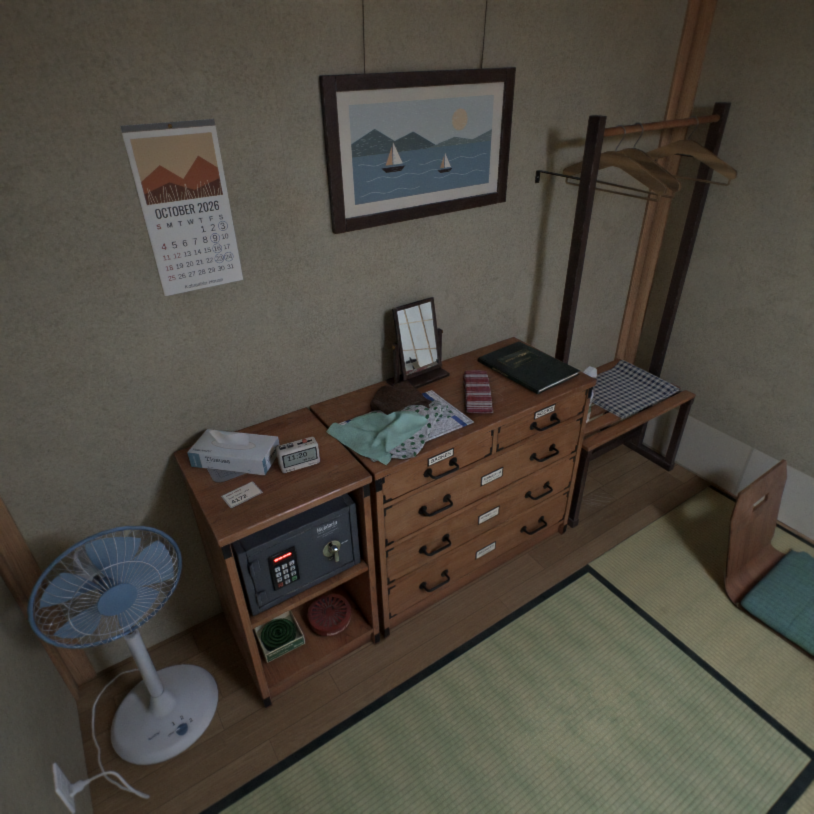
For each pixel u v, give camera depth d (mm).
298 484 1511
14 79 1107
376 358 1934
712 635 1943
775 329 2162
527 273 2164
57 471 1497
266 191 1476
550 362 2034
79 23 1124
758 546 2154
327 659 1854
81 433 1487
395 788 1559
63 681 1718
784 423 2243
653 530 2368
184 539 1823
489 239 1980
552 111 1884
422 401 1815
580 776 1576
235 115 1355
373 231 1707
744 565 2134
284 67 1368
